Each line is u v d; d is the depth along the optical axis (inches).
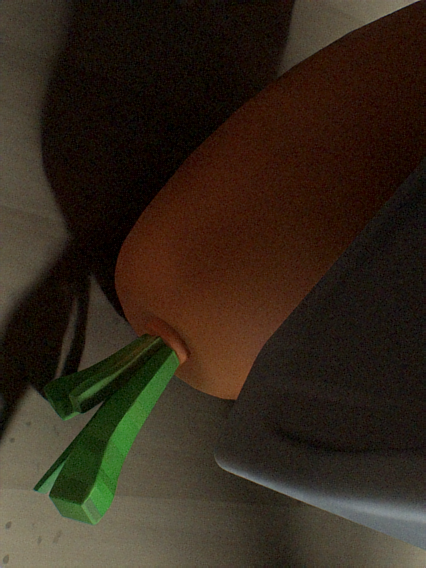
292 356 4.85
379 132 9.17
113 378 8.99
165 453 10.27
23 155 9.05
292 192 8.93
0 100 8.87
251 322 8.84
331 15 11.50
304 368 4.73
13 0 8.91
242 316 8.81
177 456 10.38
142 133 9.88
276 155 9.06
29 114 9.07
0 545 9.10
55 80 9.22
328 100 9.27
